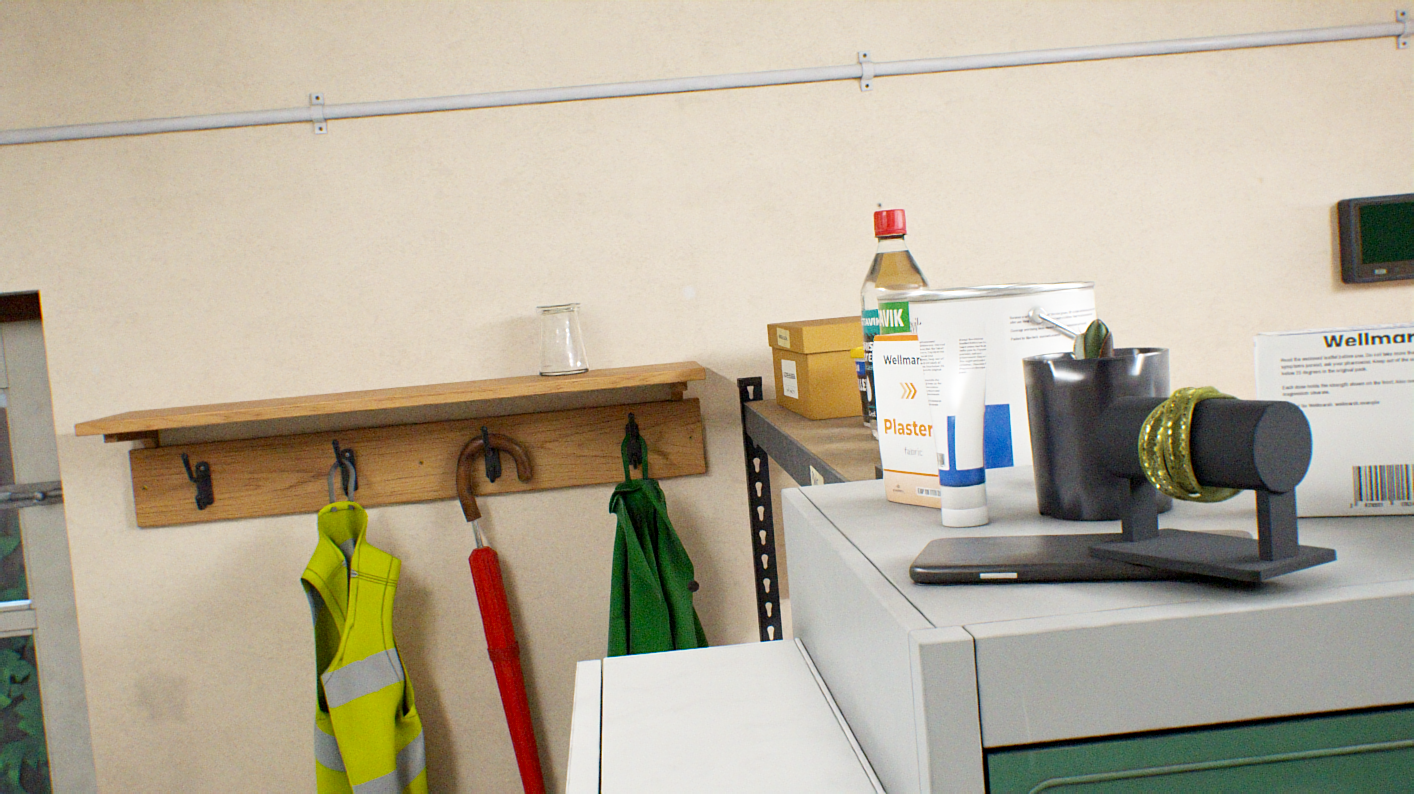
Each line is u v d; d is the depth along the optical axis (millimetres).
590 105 2232
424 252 2230
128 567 2231
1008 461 1111
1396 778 574
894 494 899
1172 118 2294
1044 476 797
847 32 2251
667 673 905
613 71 2231
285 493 2221
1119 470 641
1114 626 562
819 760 717
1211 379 2326
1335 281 2329
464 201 2229
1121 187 2296
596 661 955
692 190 2251
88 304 2201
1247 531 672
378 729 2099
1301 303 2328
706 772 714
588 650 2287
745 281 2266
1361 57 2308
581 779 722
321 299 2224
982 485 796
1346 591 578
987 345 1107
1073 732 564
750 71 2245
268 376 2226
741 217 2259
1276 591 588
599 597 2283
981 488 795
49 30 2171
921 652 558
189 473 2136
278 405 2012
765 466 2240
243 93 2196
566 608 2281
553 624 2281
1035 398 795
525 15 2216
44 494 2359
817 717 787
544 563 2274
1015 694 561
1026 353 1103
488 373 2248
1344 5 2301
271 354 2224
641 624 2138
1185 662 565
